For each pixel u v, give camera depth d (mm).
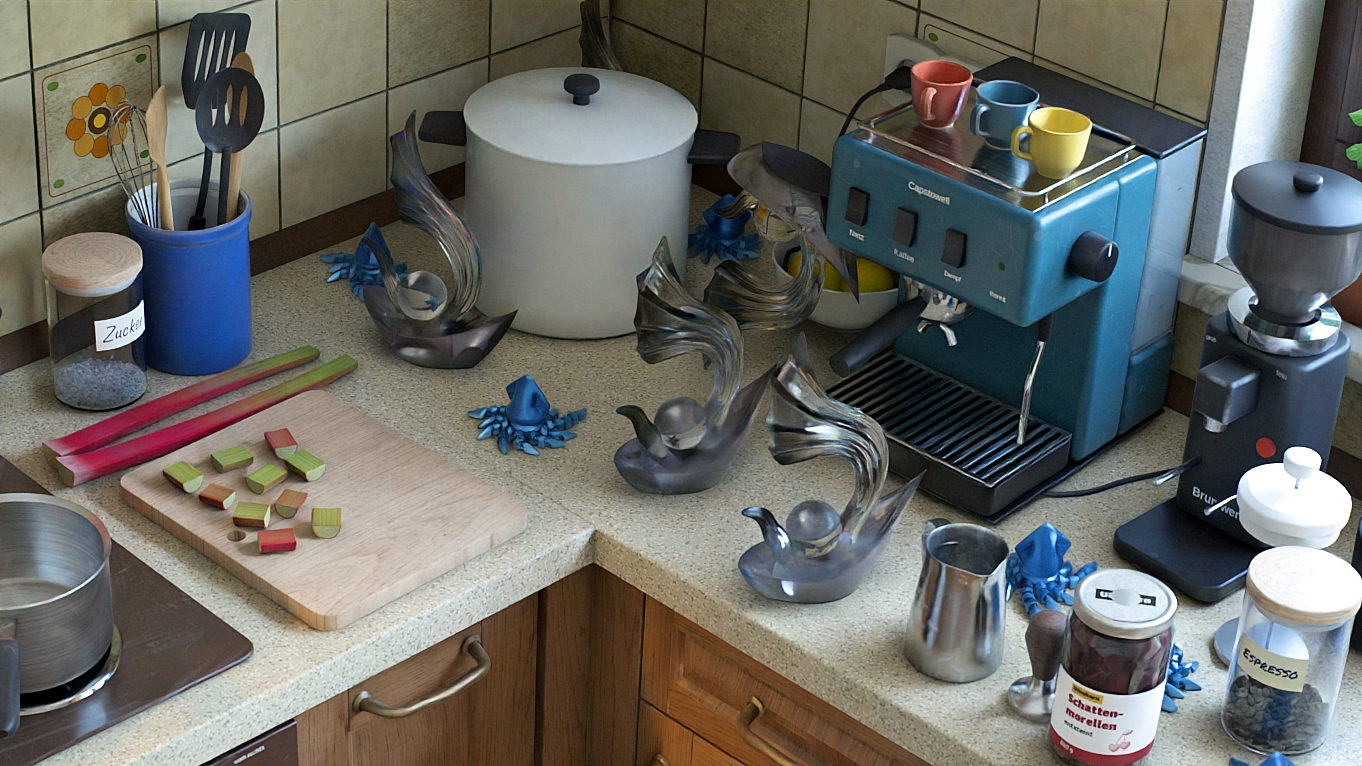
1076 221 2226
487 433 2423
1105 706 1978
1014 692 2098
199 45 2461
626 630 2369
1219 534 2303
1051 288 2237
